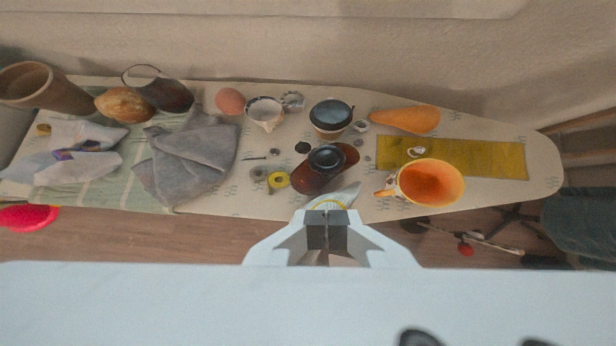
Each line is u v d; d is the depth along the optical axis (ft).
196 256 3.875
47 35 1.264
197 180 1.104
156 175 1.150
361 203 1.149
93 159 1.175
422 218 3.768
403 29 1.007
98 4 0.921
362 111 1.301
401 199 1.002
